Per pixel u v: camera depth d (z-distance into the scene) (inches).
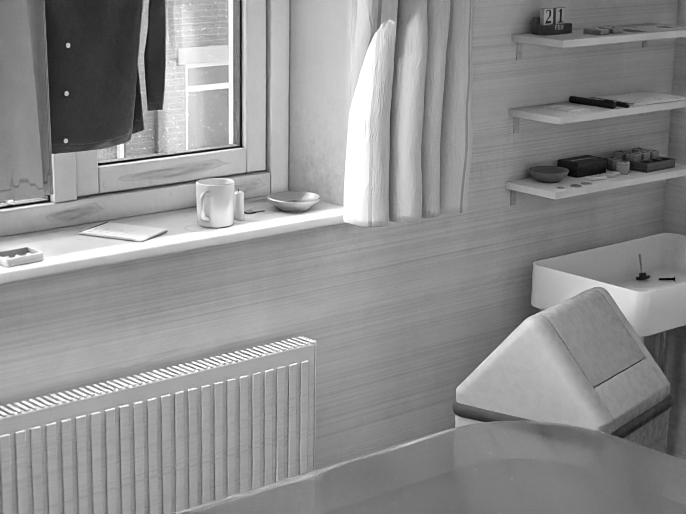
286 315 135.68
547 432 129.92
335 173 138.71
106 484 122.95
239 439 131.17
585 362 130.15
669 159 159.06
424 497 151.98
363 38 129.40
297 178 142.91
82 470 120.95
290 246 134.46
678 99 156.01
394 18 129.23
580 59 154.71
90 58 121.18
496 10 145.55
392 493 148.87
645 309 142.95
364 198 132.21
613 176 153.96
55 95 120.28
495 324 153.96
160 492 126.68
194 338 129.48
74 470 120.67
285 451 134.89
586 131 157.43
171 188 135.21
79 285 121.02
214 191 128.35
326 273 137.82
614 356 133.71
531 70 150.31
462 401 134.56
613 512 131.01
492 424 133.23
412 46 130.94
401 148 132.64
